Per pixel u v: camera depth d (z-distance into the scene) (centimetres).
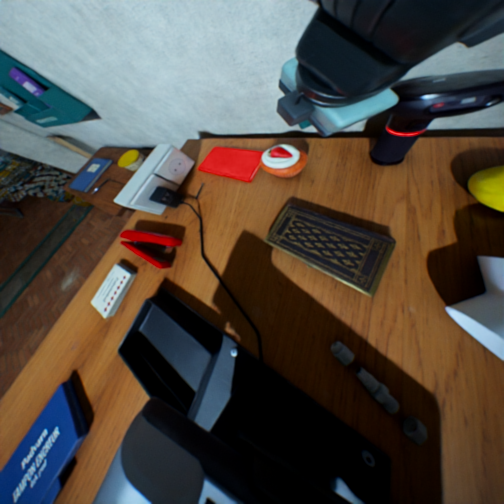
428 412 14.0
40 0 29.8
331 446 14.7
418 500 12.4
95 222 195.0
